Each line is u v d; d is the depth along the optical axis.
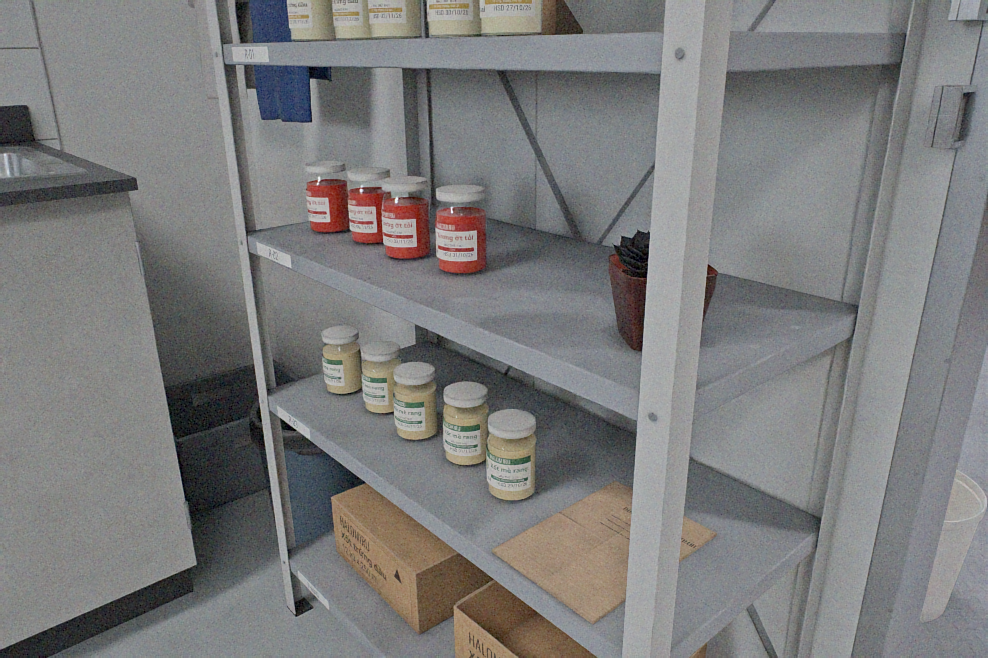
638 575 0.721
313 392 1.373
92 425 1.309
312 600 1.578
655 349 0.636
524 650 1.250
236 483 1.921
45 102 1.726
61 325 1.234
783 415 1.014
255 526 1.826
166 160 1.937
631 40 0.584
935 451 0.888
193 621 1.524
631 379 0.694
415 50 0.791
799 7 0.867
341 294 1.893
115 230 1.250
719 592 0.860
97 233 1.233
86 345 1.268
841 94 0.855
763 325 0.824
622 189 1.129
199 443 1.814
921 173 0.812
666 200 0.590
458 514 1.009
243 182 1.257
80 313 1.248
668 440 0.650
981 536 1.759
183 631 1.498
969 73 0.756
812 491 0.995
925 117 0.796
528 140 1.232
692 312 0.620
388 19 0.969
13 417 1.223
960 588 1.592
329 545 1.528
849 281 0.889
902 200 0.833
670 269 0.604
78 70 1.755
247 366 2.196
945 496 0.976
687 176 0.570
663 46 0.559
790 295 0.922
